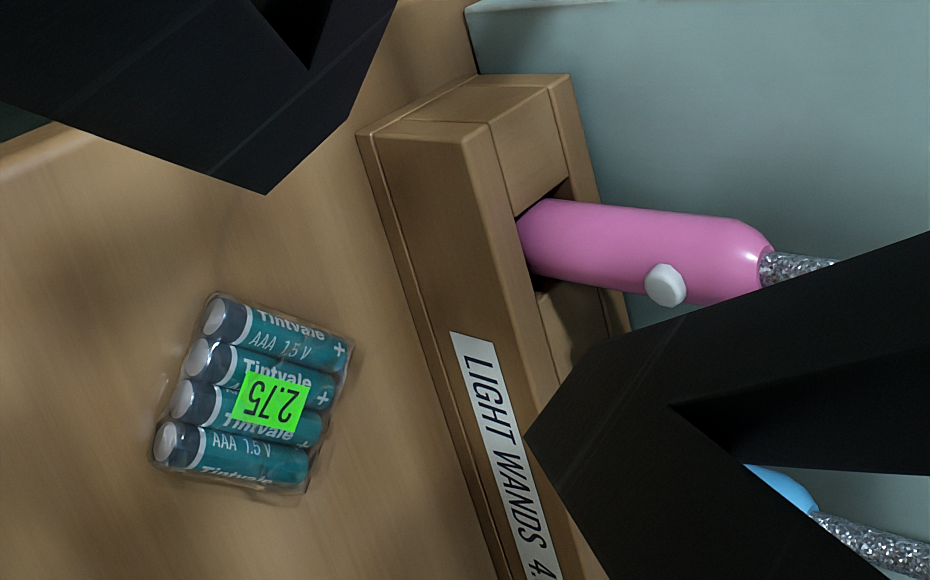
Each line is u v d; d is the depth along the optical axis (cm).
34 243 18.9
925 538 24.2
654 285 21.3
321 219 24.7
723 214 24.9
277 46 5.0
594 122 26.9
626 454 5.5
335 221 25.1
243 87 5.0
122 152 20.5
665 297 21.3
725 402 5.3
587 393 6.7
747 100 23.1
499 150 23.6
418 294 26.5
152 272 21.0
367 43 6.5
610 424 6.0
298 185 24.2
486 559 29.4
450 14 28.7
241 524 22.5
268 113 5.7
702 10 23.1
